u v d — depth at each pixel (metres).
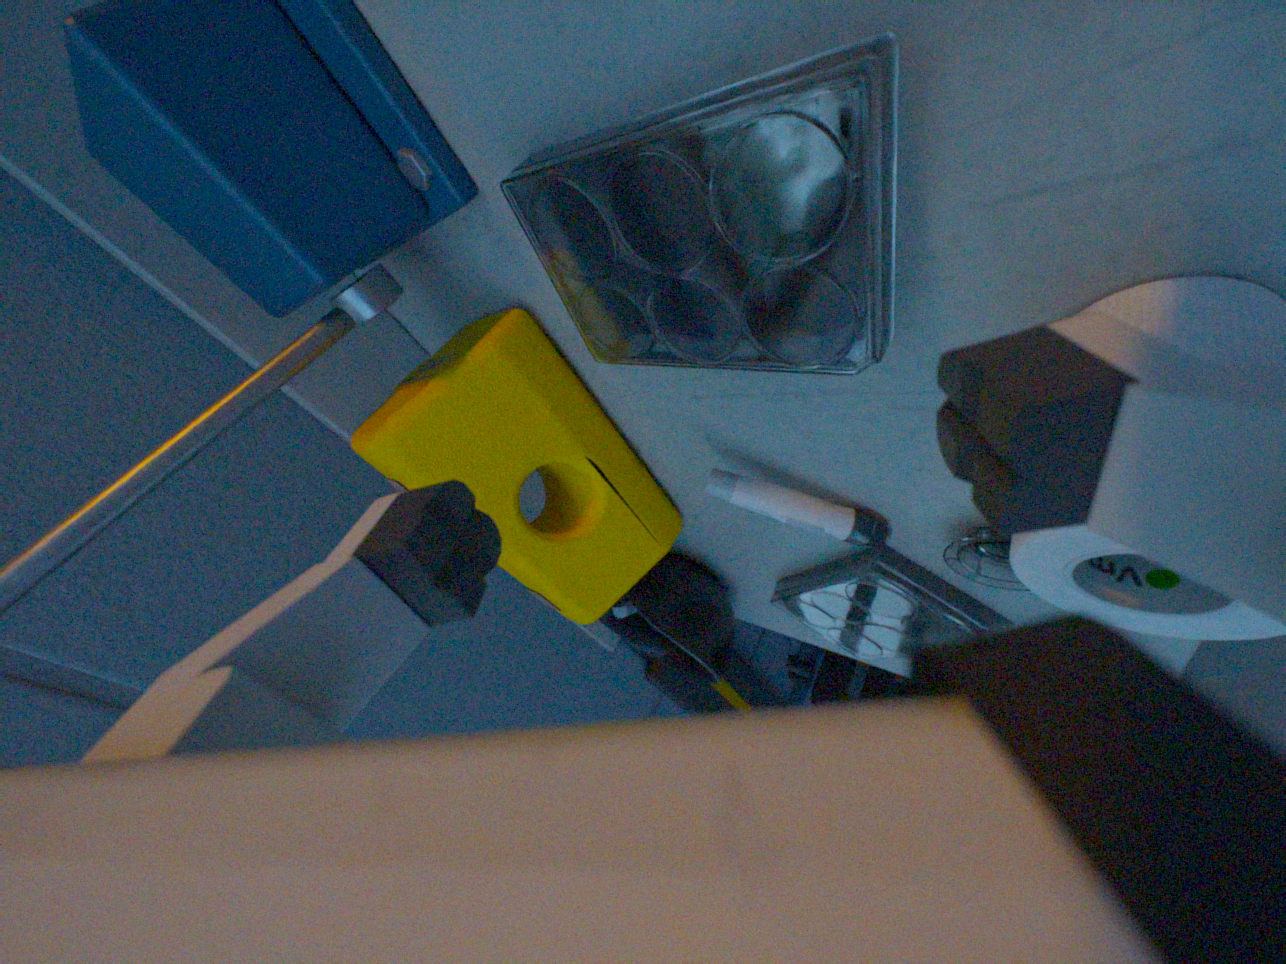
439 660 0.423
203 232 0.199
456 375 0.231
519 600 0.479
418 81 0.175
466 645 0.441
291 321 0.300
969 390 0.053
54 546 0.177
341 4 0.159
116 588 0.272
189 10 0.147
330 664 0.064
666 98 0.137
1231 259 0.105
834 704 0.732
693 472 0.304
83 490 0.259
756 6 0.112
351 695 0.067
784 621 0.440
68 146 0.228
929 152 0.117
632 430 0.301
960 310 0.143
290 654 0.060
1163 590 0.100
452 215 0.225
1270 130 0.089
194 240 0.212
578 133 0.160
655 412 0.271
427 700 0.418
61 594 0.257
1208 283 0.107
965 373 0.052
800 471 0.246
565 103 0.154
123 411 0.266
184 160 0.157
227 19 0.154
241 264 0.206
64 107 0.226
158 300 0.272
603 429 0.289
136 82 0.141
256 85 0.161
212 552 0.301
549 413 0.260
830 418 0.205
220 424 0.203
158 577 0.284
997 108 0.105
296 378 0.305
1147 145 0.098
